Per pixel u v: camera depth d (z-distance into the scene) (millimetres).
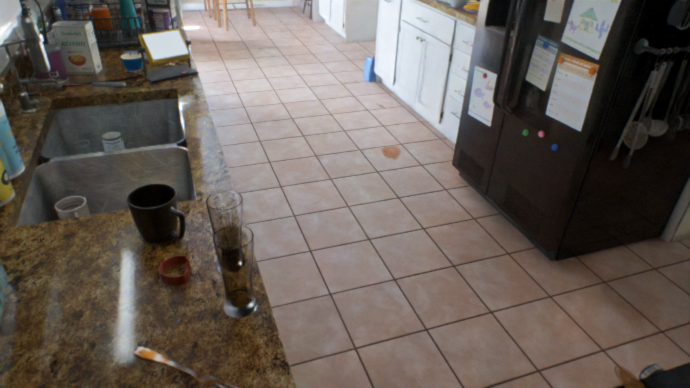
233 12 6775
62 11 1969
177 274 964
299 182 3019
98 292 915
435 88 3512
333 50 5408
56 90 1750
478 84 2681
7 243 1027
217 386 755
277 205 2798
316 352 1934
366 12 5587
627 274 2393
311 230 2608
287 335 2002
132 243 1040
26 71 1821
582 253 2468
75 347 808
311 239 2543
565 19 2037
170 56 1853
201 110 1644
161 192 1066
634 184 2313
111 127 1795
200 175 1286
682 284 2345
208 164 1337
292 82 4509
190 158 1362
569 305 2200
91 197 1486
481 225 2700
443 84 3386
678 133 2224
